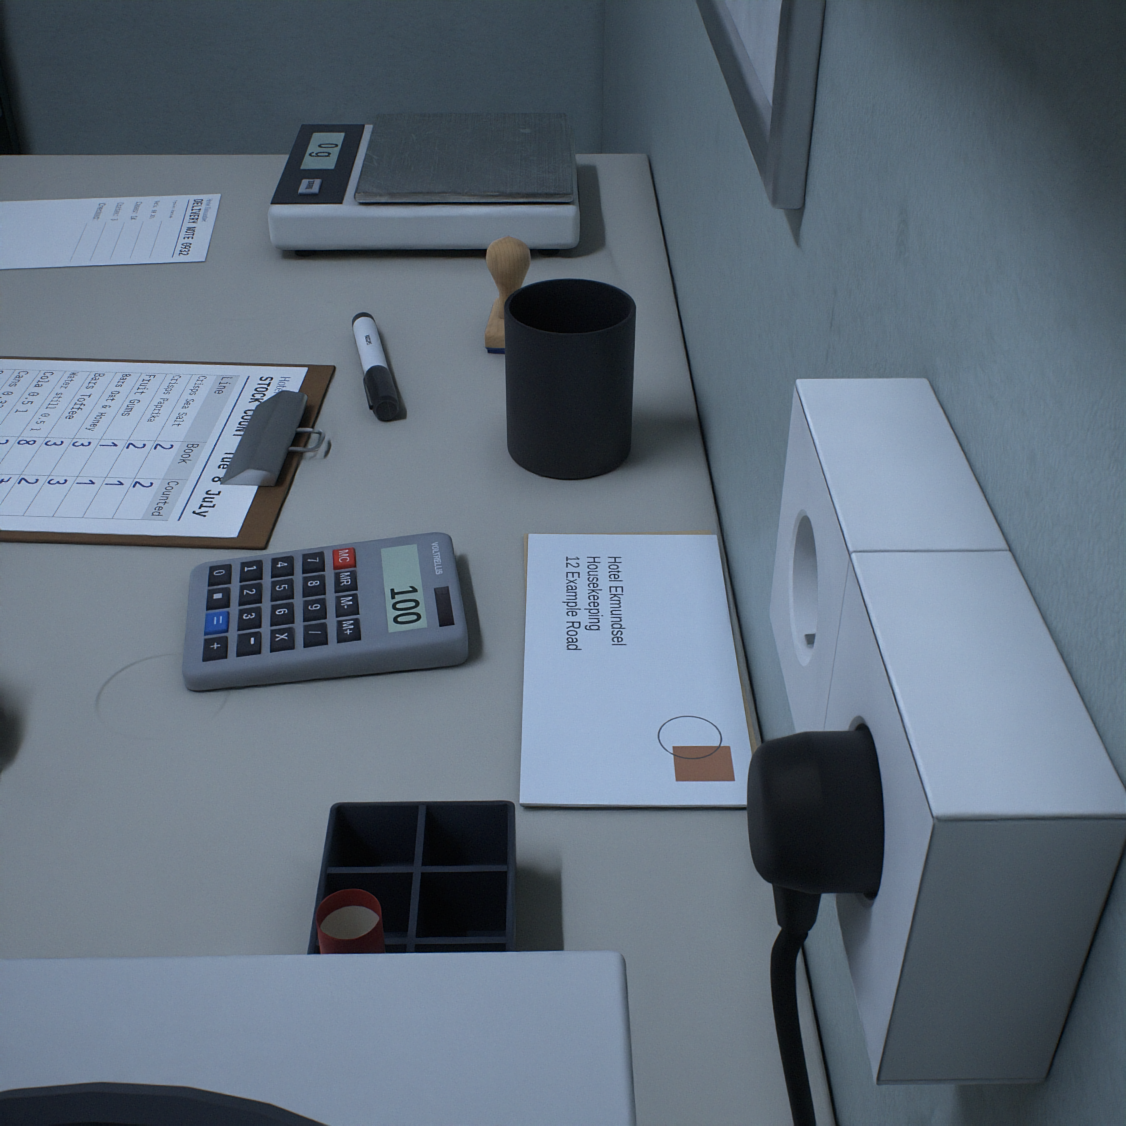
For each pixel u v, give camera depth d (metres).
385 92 2.271
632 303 0.856
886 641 0.300
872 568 0.322
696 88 0.964
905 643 0.300
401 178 1.146
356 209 1.125
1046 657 0.296
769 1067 0.539
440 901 0.576
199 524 0.831
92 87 2.257
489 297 1.094
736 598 0.789
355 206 1.127
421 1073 0.314
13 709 0.704
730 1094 0.530
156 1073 0.313
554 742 0.680
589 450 0.868
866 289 0.472
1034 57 0.312
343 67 2.247
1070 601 0.293
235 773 0.668
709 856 0.626
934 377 0.392
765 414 0.683
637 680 0.719
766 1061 0.542
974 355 0.356
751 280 0.724
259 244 1.176
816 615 0.404
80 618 0.764
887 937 0.295
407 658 0.722
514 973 0.336
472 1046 0.320
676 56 1.098
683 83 1.048
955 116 0.371
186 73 2.247
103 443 0.905
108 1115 0.249
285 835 0.635
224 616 0.740
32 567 0.802
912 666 0.293
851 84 0.492
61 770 0.669
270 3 2.188
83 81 2.251
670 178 1.154
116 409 0.941
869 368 0.469
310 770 0.669
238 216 1.225
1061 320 0.297
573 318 0.898
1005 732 0.277
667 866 0.622
